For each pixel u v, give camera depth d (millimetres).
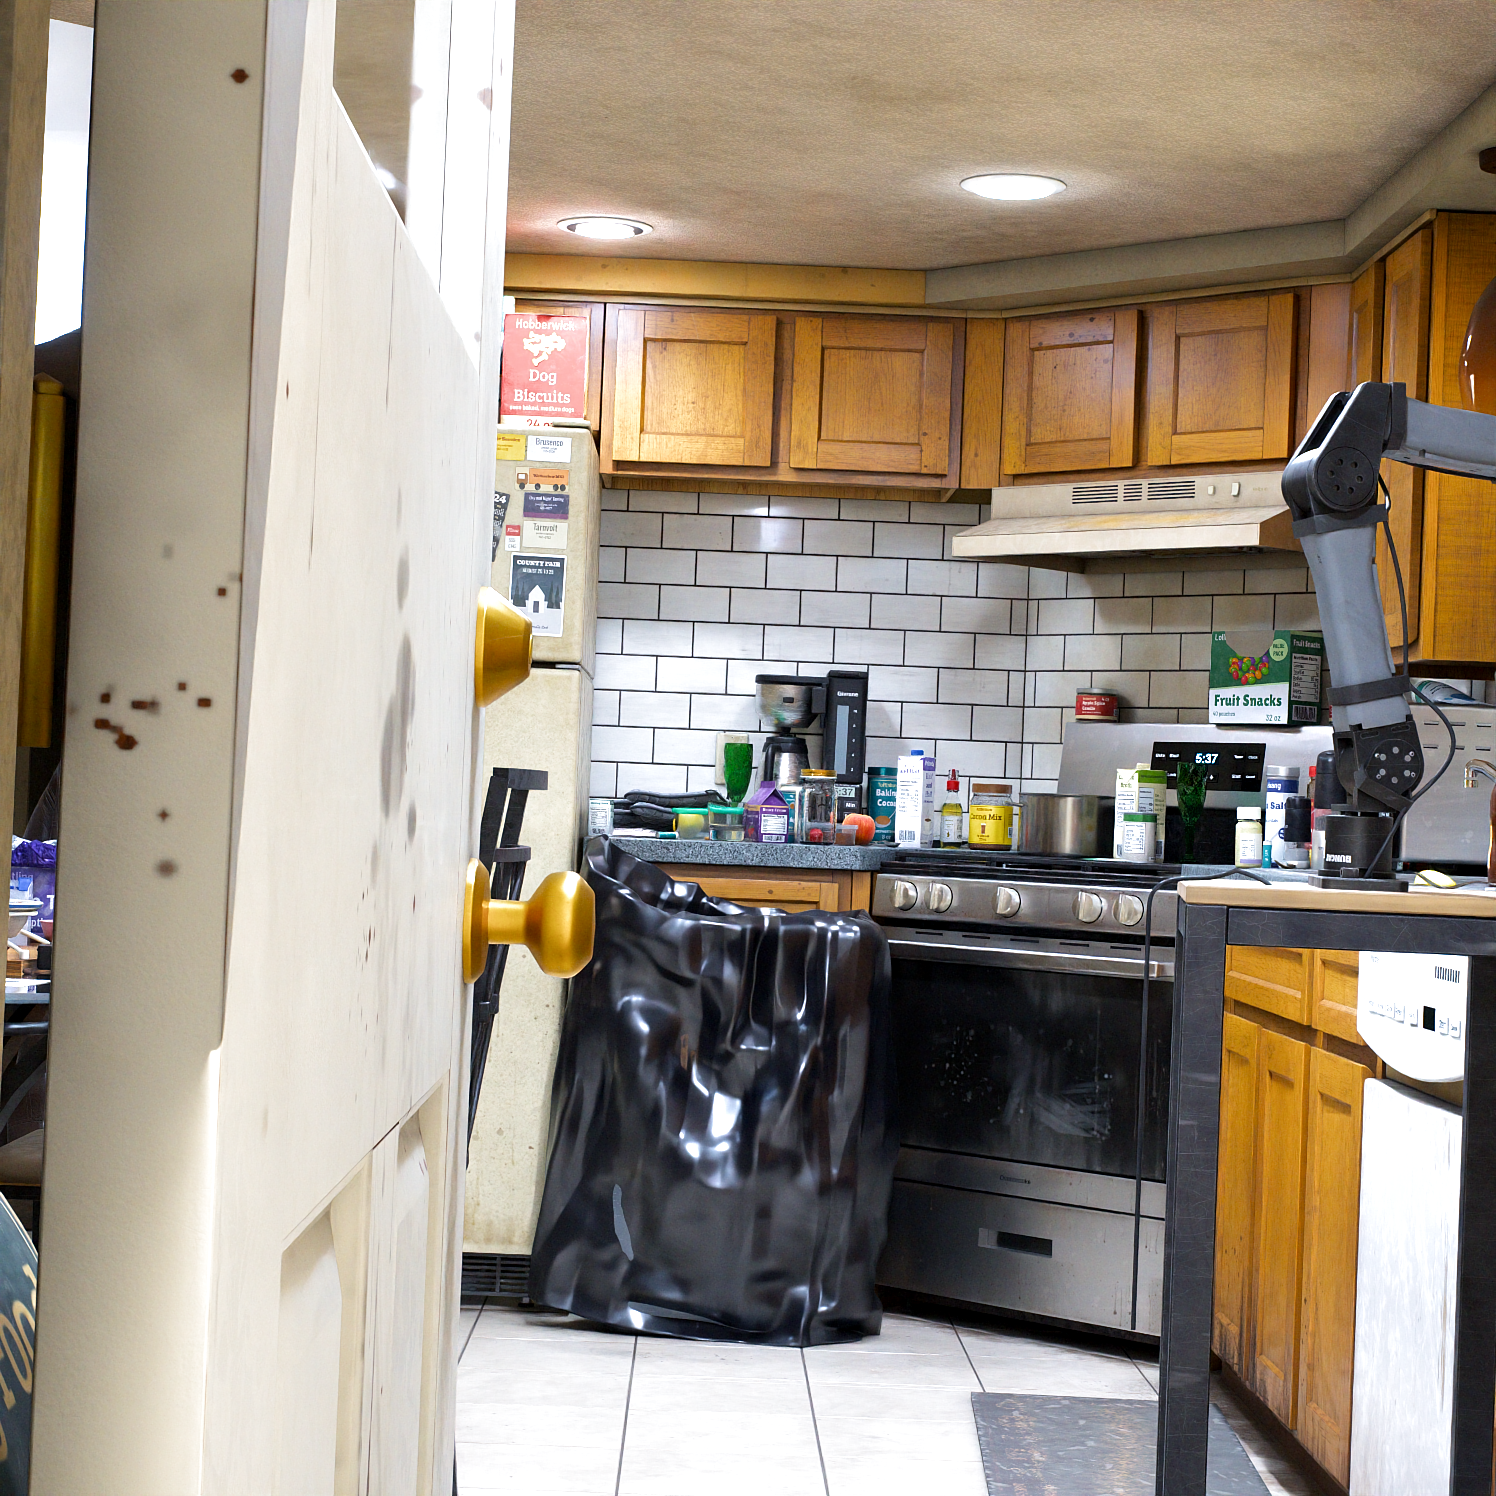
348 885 1024
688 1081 5686
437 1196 1477
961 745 6705
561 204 5816
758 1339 5674
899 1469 4630
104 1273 761
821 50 4559
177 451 765
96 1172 761
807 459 6393
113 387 766
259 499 787
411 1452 1398
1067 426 6259
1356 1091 4042
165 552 765
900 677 6706
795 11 4343
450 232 1478
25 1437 1489
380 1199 1175
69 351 8076
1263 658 6127
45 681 758
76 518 765
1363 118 4852
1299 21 4286
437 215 1494
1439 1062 3529
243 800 780
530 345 6029
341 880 1003
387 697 1124
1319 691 6152
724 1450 4717
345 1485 1128
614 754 6695
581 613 5886
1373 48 4417
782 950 5662
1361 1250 3950
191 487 765
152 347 766
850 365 6406
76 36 4658
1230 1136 5013
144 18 768
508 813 4042
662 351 6401
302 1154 931
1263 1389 4603
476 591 1523
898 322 6402
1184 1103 2612
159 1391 760
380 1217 1178
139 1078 762
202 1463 761
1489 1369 2903
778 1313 5697
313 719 915
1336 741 2801
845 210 5763
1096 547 6030
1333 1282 4172
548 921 1531
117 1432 760
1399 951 2596
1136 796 6070
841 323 6400
